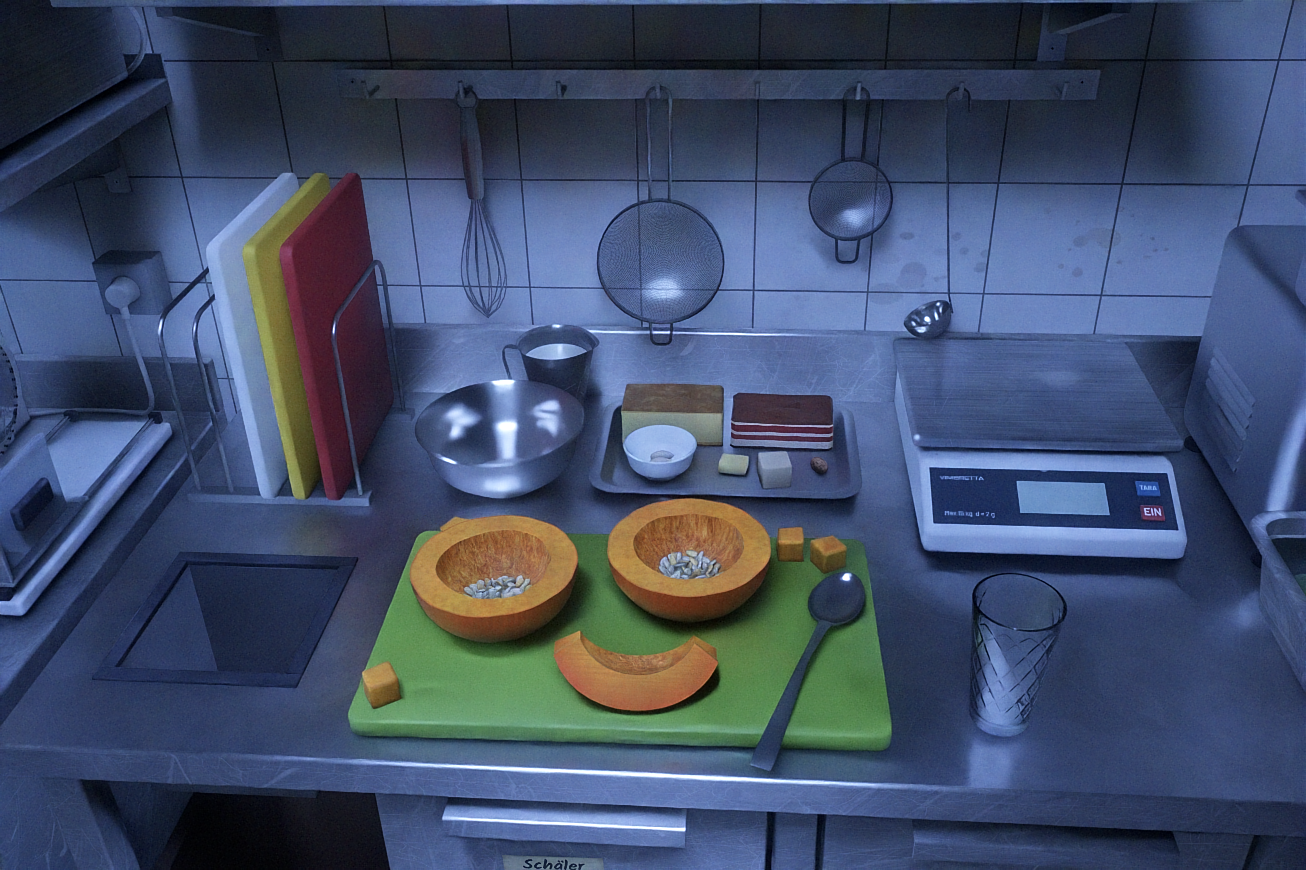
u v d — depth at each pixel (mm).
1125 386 1418
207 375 1676
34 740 1103
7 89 1204
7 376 1534
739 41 1412
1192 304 1538
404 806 1144
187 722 1119
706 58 1425
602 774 1056
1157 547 1274
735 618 1202
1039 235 1506
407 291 1615
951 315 1572
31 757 1102
